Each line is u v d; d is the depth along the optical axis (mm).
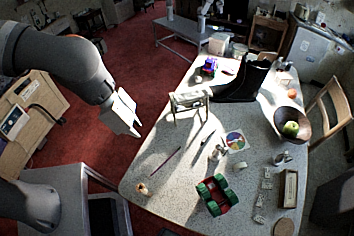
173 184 557
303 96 1750
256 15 1715
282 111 675
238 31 2133
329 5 1195
